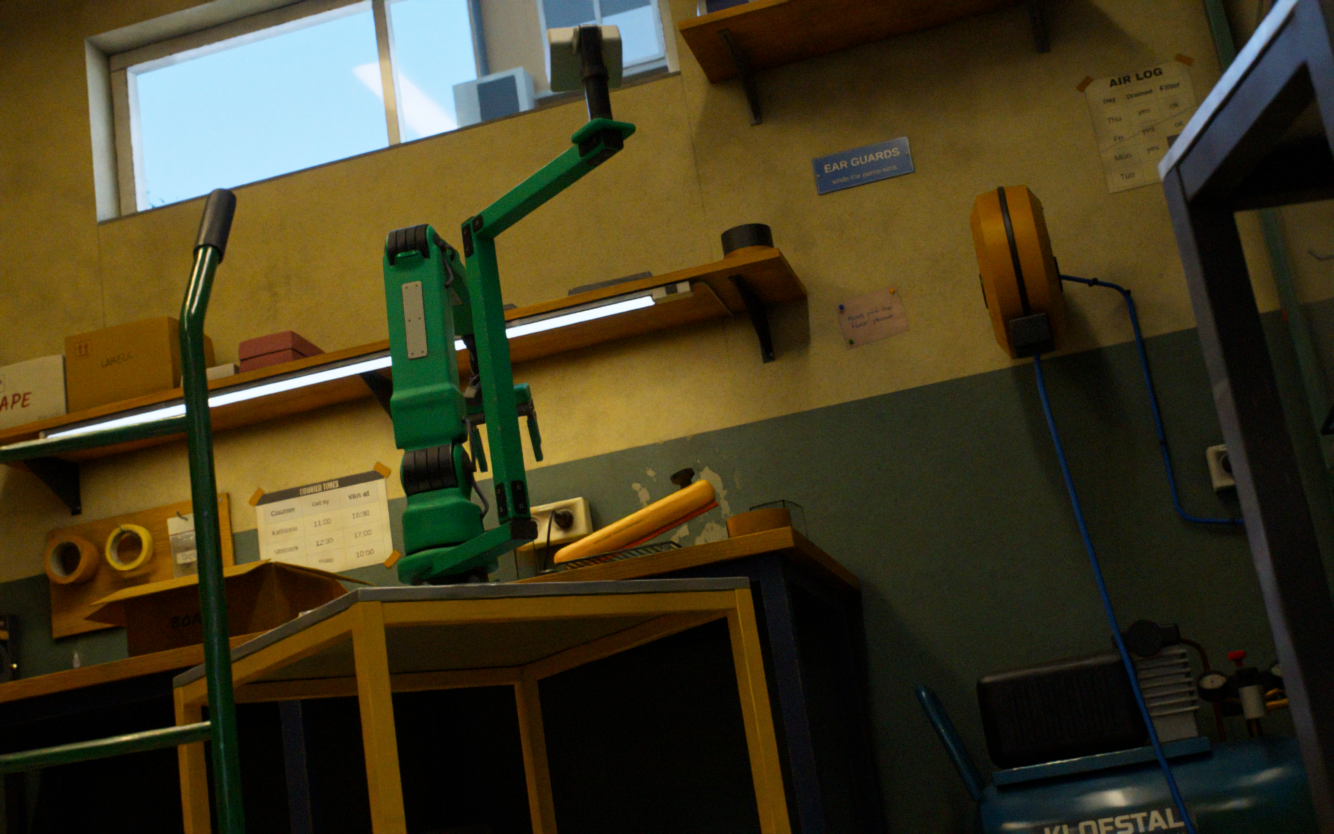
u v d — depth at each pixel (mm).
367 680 1934
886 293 3443
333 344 3734
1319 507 3148
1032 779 2894
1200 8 3407
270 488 3698
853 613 3322
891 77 3540
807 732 2647
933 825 3199
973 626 3259
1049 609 3230
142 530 3689
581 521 3447
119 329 3594
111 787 3640
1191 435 3233
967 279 3408
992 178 3439
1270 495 1327
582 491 3516
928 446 3355
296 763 2848
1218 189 1365
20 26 4134
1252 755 2820
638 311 3404
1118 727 2872
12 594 3802
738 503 3427
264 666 2157
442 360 2419
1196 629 3156
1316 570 1313
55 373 3610
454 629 2258
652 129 3652
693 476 3463
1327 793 1273
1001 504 3295
